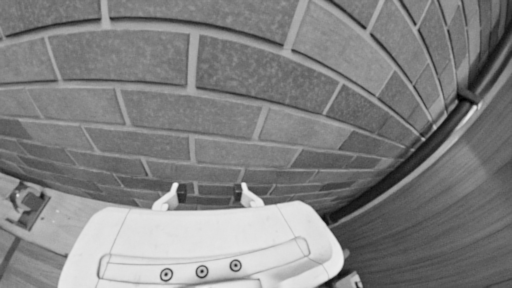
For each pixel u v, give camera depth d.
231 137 0.221
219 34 0.117
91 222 0.056
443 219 0.268
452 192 0.261
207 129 0.198
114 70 0.112
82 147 0.172
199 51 0.123
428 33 0.098
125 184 0.271
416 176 0.438
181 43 0.113
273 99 0.177
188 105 0.166
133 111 0.154
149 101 0.150
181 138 0.203
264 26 0.113
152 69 0.124
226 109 0.180
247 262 0.066
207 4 0.092
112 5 0.067
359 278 0.564
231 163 0.262
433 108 0.230
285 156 0.272
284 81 0.161
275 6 0.099
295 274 0.053
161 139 0.197
